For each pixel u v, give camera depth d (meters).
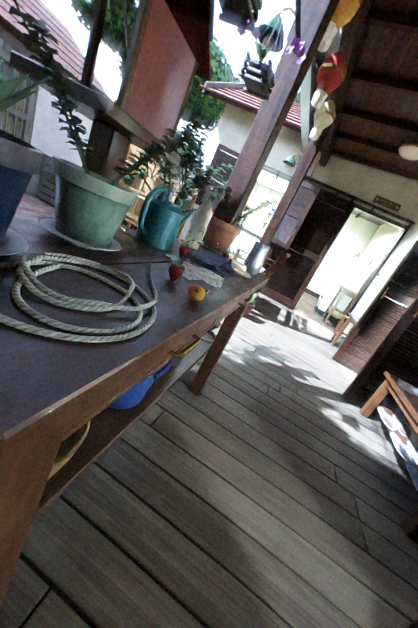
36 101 3.382
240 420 1.479
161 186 0.728
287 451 1.421
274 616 0.784
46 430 0.198
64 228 0.483
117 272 0.462
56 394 0.201
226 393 1.651
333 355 3.287
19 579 0.637
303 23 1.175
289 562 0.929
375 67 2.223
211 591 0.766
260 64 0.957
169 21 0.771
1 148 0.265
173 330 0.380
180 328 0.395
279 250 4.706
